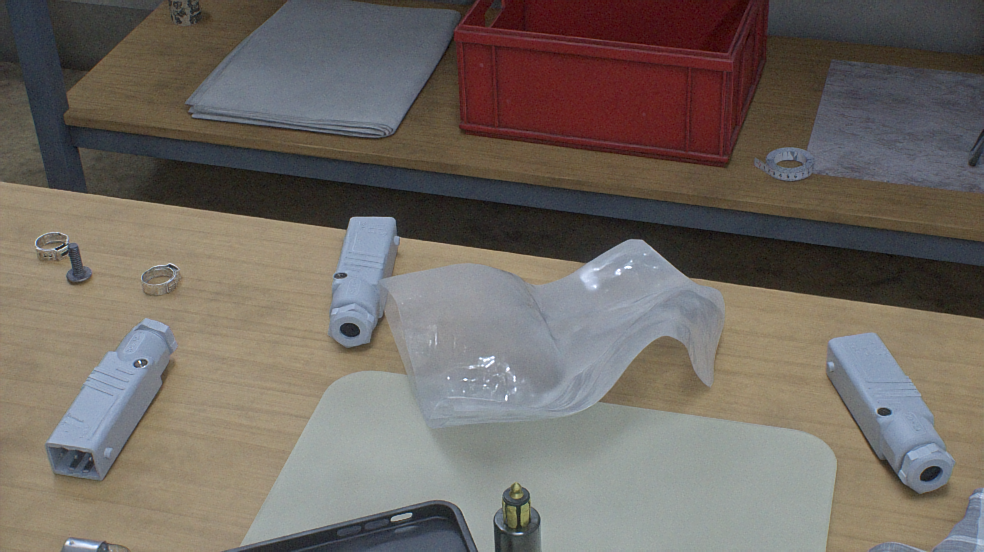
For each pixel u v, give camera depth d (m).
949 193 2.059
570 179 2.126
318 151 2.224
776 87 2.308
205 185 2.564
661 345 0.810
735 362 0.796
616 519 0.705
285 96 2.300
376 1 2.598
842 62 2.358
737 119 2.177
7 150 2.682
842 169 2.112
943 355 0.794
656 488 0.721
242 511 0.721
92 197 0.949
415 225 2.444
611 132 2.154
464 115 2.205
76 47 2.884
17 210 0.940
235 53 2.415
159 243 0.905
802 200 2.058
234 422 0.773
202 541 0.707
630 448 0.744
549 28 2.420
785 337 0.811
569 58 2.109
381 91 2.295
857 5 2.396
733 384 0.782
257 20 2.557
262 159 2.269
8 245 0.910
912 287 2.261
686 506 0.710
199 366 0.810
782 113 2.246
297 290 0.862
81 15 2.839
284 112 2.267
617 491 0.720
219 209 2.503
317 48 2.417
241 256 0.891
